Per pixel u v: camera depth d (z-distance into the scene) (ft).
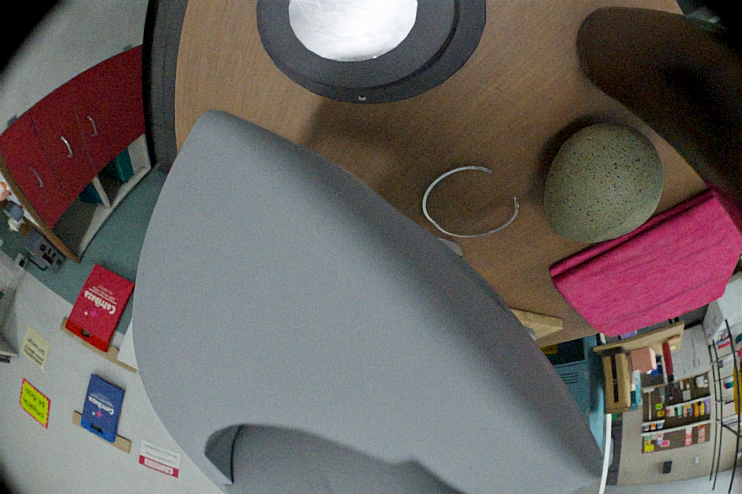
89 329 2.124
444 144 0.406
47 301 1.756
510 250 0.640
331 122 0.395
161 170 3.786
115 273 2.781
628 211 0.231
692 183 0.255
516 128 0.341
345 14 0.172
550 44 0.191
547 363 0.173
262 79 0.312
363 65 0.239
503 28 0.194
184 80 0.287
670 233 0.335
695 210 0.264
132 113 2.129
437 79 0.285
